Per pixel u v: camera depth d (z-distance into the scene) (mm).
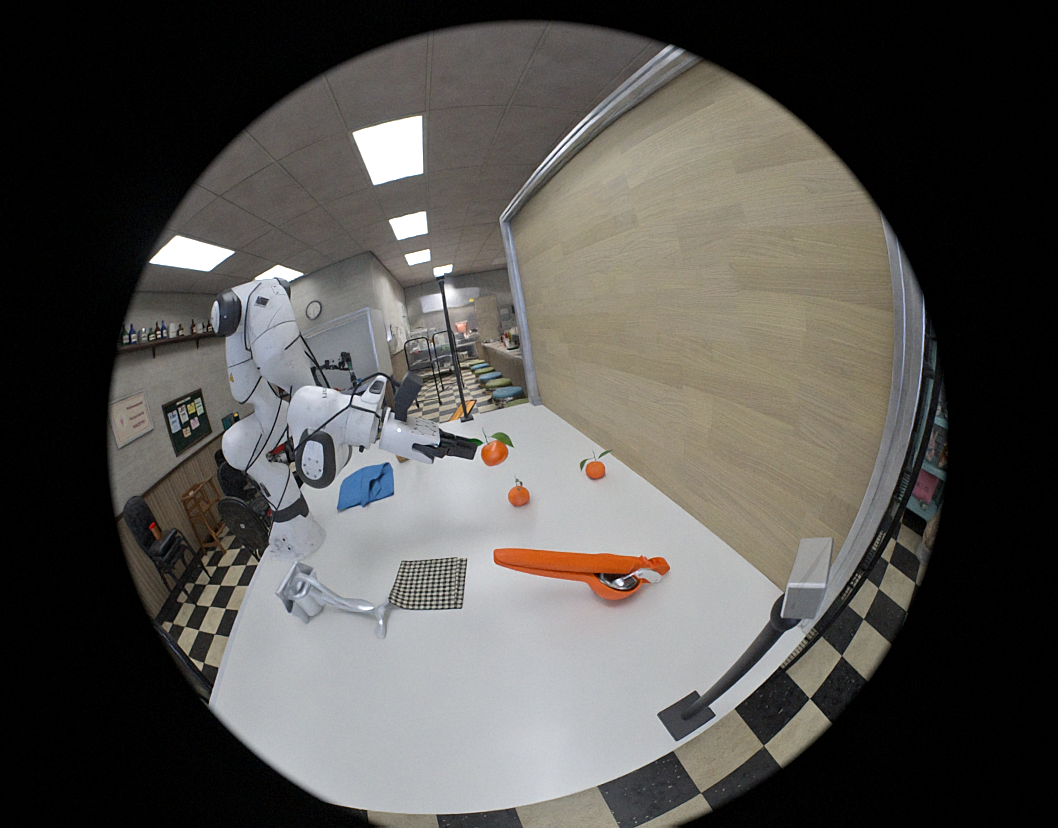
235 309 315
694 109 182
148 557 729
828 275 173
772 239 233
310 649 344
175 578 838
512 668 352
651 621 388
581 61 600
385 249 4524
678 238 411
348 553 631
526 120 1408
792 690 481
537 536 643
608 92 934
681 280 454
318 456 436
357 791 104
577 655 361
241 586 1396
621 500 710
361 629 417
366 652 368
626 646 357
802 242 188
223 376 2679
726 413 452
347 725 214
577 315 899
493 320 7274
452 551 627
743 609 340
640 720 229
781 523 349
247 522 1038
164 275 833
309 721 194
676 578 457
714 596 390
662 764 460
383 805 95
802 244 189
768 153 142
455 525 715
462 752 208
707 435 513
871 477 156
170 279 976
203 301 1910
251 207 1131
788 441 325
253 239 1683
